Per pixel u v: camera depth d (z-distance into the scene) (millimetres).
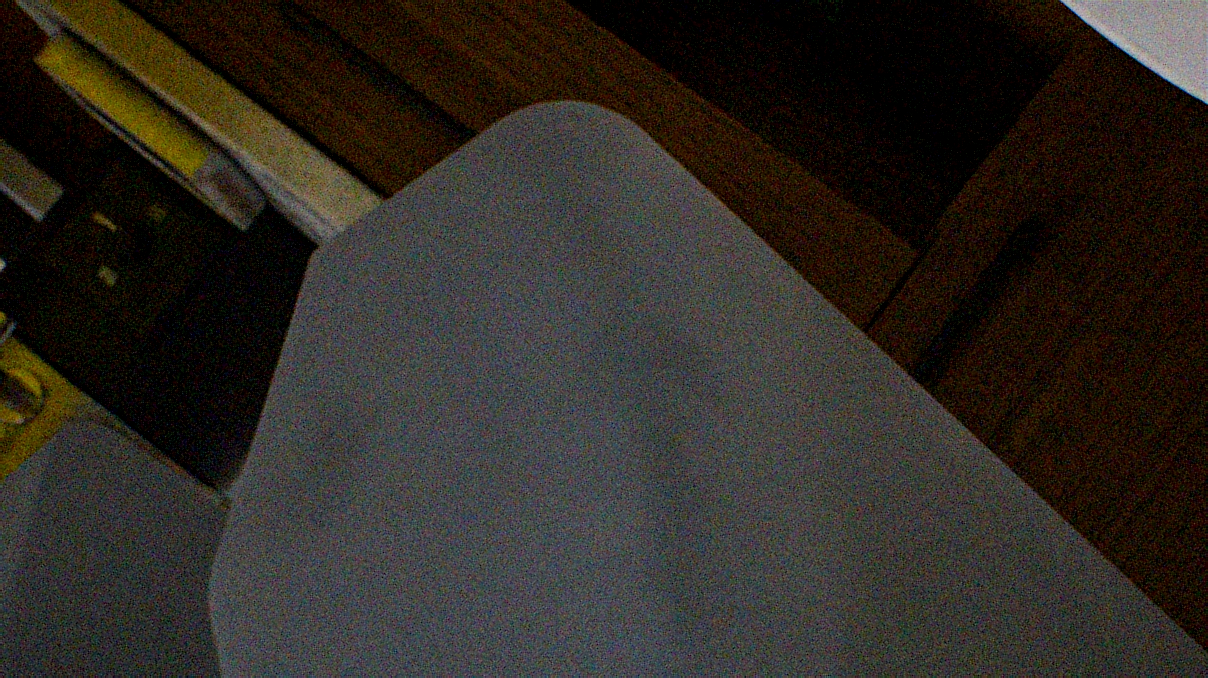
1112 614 102
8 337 1837
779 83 2193
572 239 98
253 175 1706
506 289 99
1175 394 1511
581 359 90
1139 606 112
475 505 88
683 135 1592
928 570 83
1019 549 96
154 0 1666
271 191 1718
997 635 85
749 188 1578
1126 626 103
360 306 109
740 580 75
